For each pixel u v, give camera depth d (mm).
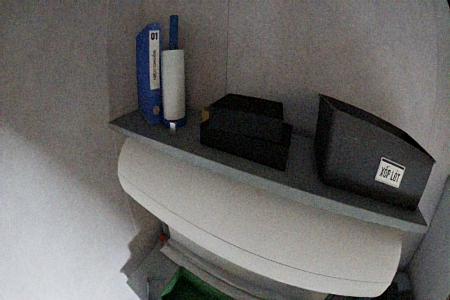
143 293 805
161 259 1039
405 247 417
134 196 665
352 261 308
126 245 972
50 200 421
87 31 485
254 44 595
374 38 344
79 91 535
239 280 963
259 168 399
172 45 506
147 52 504
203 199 495
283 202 433
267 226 419
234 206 462
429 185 277
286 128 480
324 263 344
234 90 696
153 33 492
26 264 206
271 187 366
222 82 709
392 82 347
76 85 511
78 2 373
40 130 350
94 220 707
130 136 566
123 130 582
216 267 1039
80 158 599
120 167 668
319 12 434
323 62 493
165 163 581
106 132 746
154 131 557
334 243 343
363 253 297
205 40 677
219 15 611
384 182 254
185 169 550
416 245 355
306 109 582
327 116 344
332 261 335
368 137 256
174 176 548
